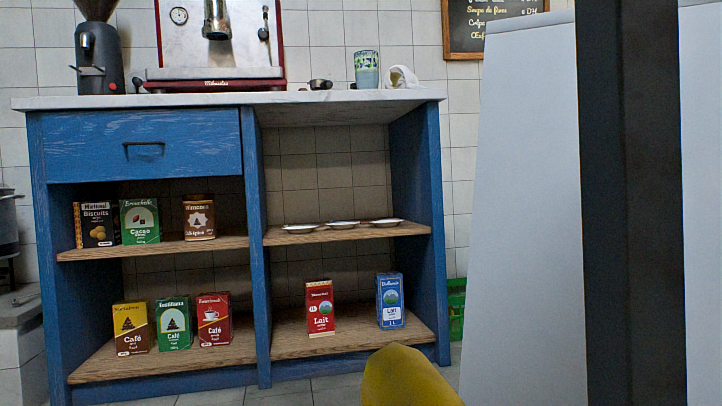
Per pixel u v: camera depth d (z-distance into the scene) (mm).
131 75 1799
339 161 1959
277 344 1505
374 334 1551
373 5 1960
